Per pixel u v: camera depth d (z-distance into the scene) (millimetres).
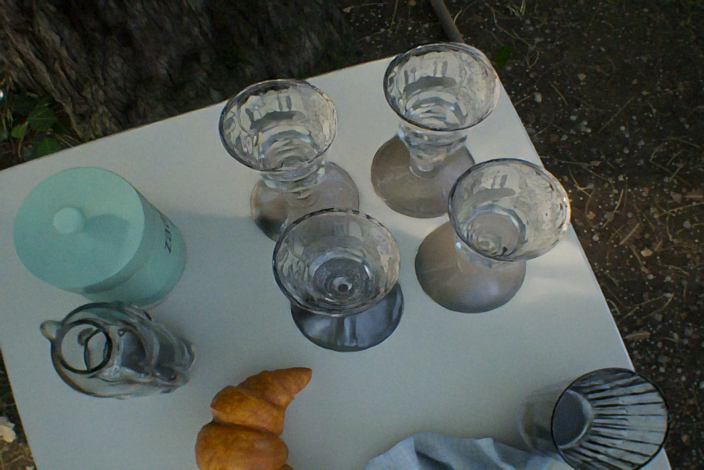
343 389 530
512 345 534
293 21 1103
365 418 524
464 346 535
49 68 1011
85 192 464
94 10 845
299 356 538
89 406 533
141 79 1006
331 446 519
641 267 1232
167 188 580
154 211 496
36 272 450
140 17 873
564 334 534
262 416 484
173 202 576
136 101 1051
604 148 1295
